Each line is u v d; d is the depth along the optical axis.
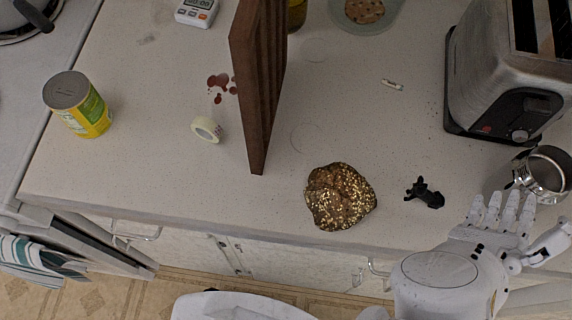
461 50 0.676
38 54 0.778
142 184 0.665
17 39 0.785
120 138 0.701
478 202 0.513
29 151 0.685
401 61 0.780
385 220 0.644
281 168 0.681
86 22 0.810
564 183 0.562
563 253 0.624
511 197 0.501
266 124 0.620
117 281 1.470
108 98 0.736
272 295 1.458
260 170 0.652
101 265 1.129
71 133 0.704
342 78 0.761
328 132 0.711
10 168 0.674
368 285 1.100
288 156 0.690
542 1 0.596
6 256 0.793
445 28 0.818
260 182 0.670
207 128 0.652
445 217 0.648
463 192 0.666
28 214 0.699
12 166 0.676
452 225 0.642
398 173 0.680
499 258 0.388
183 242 0.914
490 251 0.396
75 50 0.779
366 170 0.681
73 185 0.663
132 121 0.716
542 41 0.562
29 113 0.721
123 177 0.670
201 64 0.771
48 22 0.642
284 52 0.703
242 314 1.150
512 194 0.504
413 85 0.757
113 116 0.720
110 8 0.831
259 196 0.659
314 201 0.637
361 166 0.684
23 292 1.447
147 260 1.334
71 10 0.828
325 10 0.834
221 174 0.675
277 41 0.599
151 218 0.640
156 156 0.687
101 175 0.671
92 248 0.954
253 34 0.386
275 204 0.654
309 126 0.716
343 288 1.231
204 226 0.636
